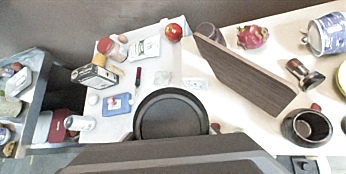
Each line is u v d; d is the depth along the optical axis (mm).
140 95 763
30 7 835
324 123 348
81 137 826
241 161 75
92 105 862
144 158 78
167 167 74
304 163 943
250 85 352
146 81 773
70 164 78
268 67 512
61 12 870
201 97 566
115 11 870
